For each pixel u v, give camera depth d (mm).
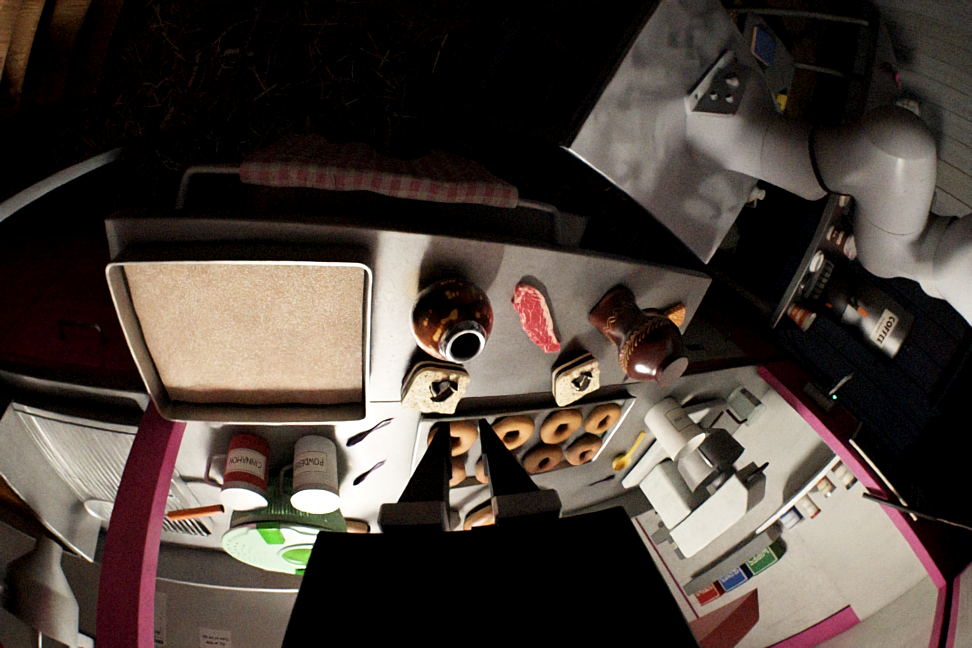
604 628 67
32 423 221
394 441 538
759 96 367
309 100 907
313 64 845
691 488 819
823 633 608
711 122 420
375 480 585
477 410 560
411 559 95
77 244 510
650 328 425
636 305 498
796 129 310
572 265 459
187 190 267
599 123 426
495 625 65
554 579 86
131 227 231
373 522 678
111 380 308
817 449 957
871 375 1437
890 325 739
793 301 973
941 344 946
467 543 102
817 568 795
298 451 446
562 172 1146
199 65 679
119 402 312
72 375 268
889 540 539
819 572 779
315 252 310
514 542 102
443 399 439
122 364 347
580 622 70
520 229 701
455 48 967
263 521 397
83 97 427
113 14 361
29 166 431
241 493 354
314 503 410
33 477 191
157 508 238
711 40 387
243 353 345
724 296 2323
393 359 445
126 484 227
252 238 299
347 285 351
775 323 1005
